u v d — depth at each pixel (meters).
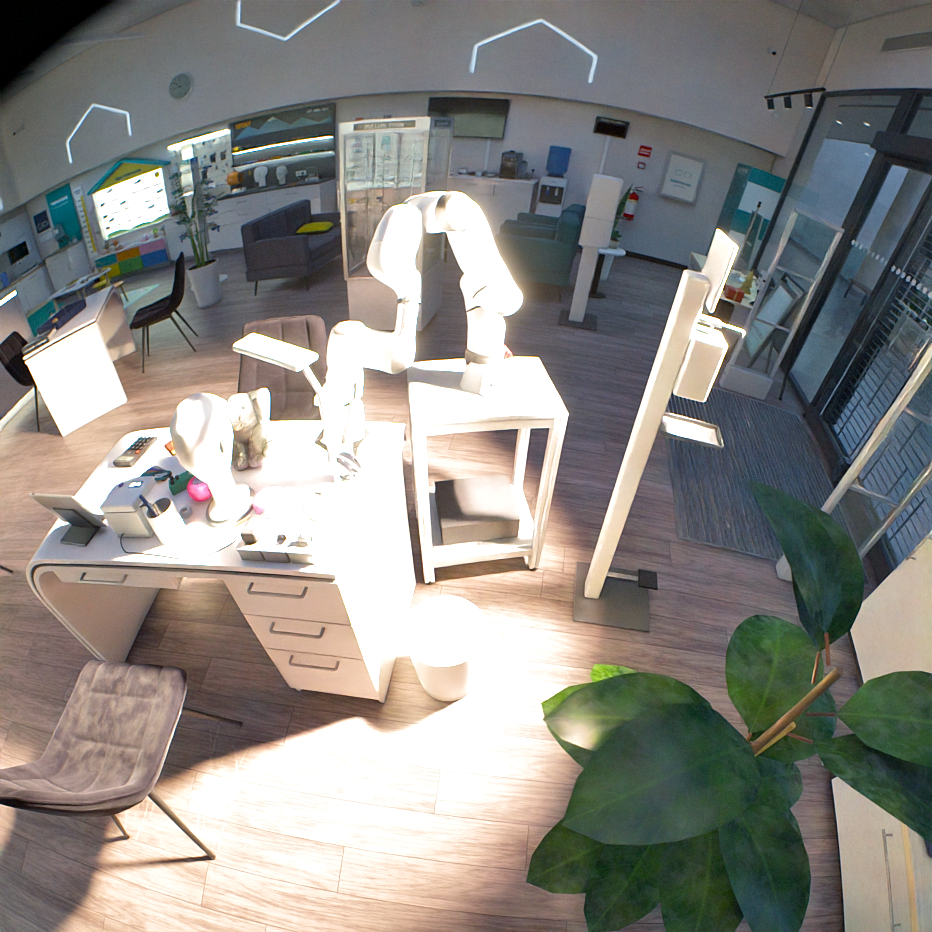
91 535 0.909
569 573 2.080
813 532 0.513
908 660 1.752
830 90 2.034
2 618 1.404
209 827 1.341
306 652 1.341
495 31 1.980
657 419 1.262
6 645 1.361
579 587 2.042
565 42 2.149
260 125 2.599
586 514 2.269
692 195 4.034
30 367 1.451
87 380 1.878
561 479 2.359
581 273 2.981
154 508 0.848
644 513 2.349
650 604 2.084
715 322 0.993
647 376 3.094
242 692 1.575
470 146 3.513
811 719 0.785
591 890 0.878
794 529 0.501
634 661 1.937
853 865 1.547
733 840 0.701
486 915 1.423
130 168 2.317
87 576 0.970
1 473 1.779
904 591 1.794
